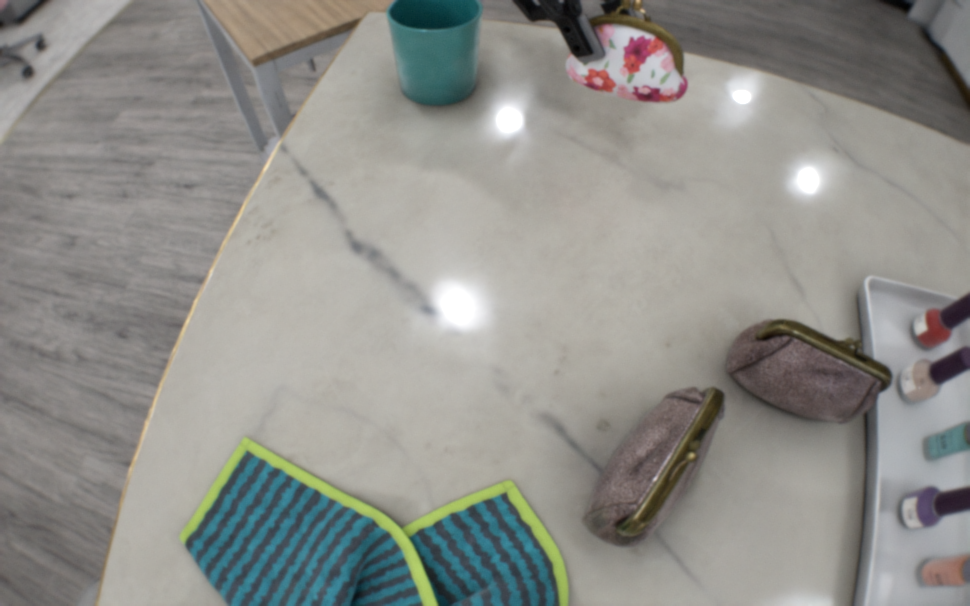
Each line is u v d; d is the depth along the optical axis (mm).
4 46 1776
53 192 1433
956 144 509
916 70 1889
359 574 290
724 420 348
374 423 347
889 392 351
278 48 677
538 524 315
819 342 288
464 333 378
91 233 1350
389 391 358
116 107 1619
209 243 1331
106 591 277
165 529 305
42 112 1643
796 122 497
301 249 410
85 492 1004
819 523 309
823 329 382
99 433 1077
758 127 488
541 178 446
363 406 352
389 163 452
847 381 292
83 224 1367
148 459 328
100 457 1049
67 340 1188
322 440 340
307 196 435
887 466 322
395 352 371
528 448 340
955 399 345
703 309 389
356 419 348
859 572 283
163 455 330
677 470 253
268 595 276
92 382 1137
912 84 1819
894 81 1809
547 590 287
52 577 890
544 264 406
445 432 345
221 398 352
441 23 469
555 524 317
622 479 278
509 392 358
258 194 436
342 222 422
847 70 1802
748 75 531
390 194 436
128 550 294
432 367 366
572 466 335
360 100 492
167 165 1468
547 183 443
